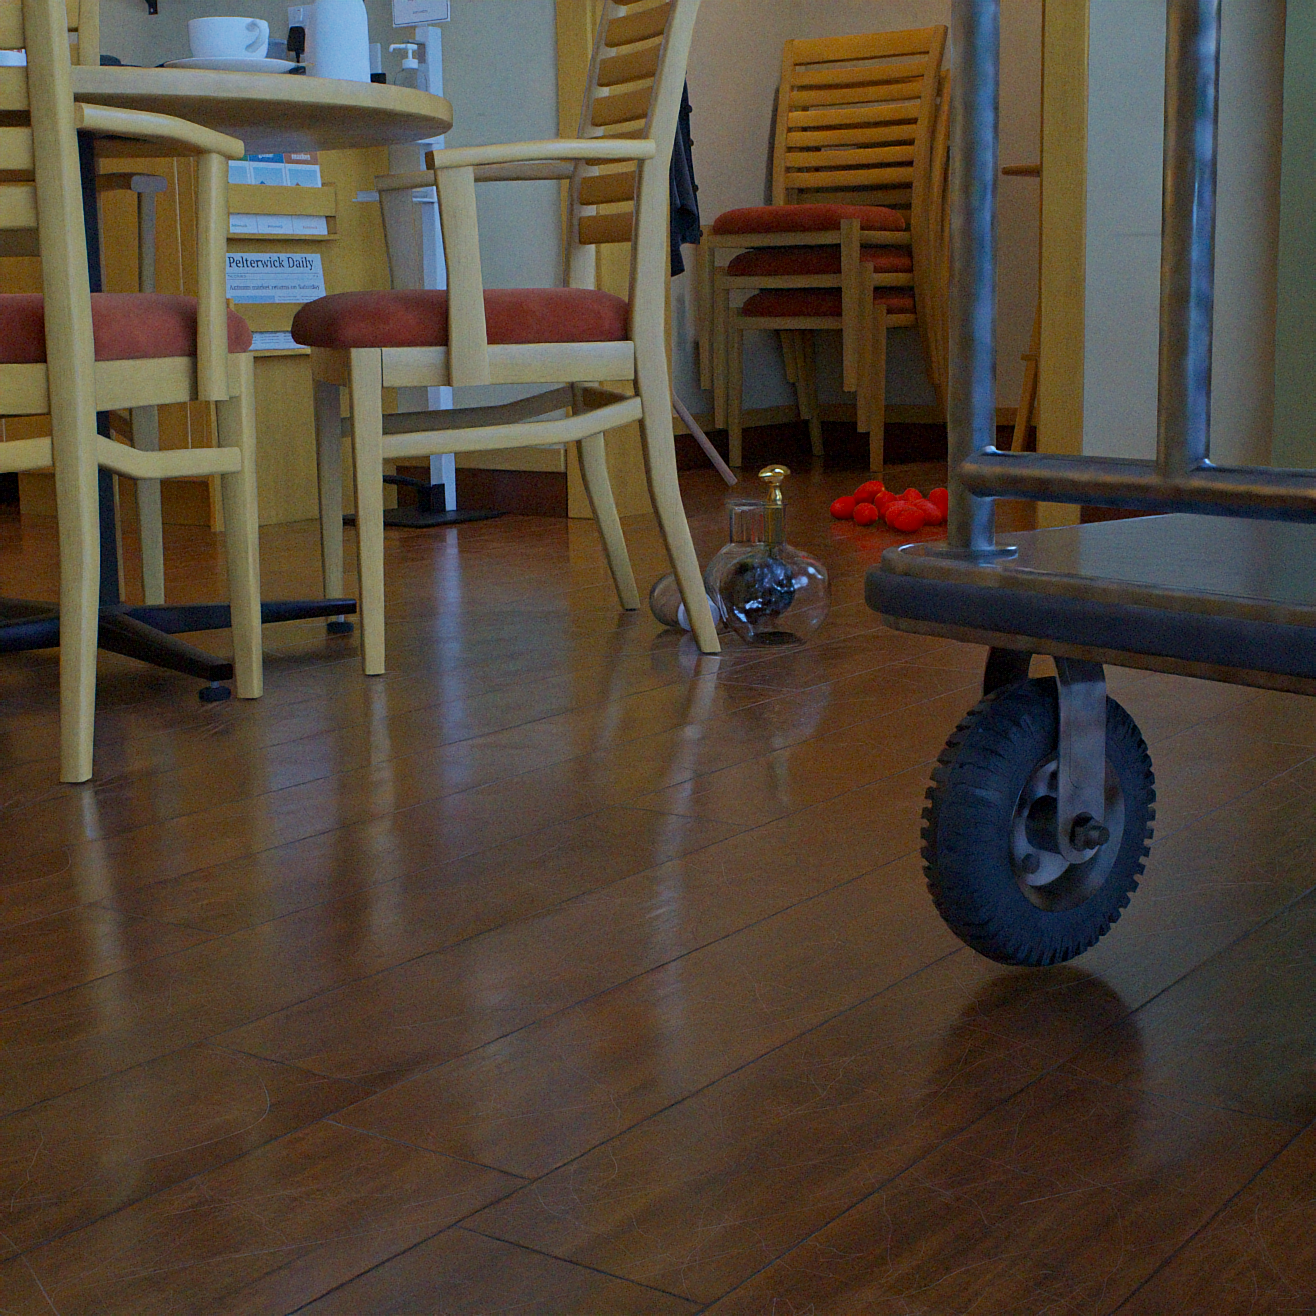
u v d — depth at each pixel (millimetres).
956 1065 1295
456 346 2621
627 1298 1000
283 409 4556
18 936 1594
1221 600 1211
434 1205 1107
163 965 1518
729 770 2112
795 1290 1006
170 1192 1129
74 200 2083
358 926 1605
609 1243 1059
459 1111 1235
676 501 2765
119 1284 1024
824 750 2197
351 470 4740
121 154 3132
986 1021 1372
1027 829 1453
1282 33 3565
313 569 3769
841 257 5423
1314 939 1533
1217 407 3721
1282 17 3561
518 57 4508
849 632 2963
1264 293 3644
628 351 2724
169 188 4367
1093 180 3796
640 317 2720
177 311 2345
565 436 2710
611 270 4485
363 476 2634
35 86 2041
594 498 3156
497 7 4522
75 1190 1134
